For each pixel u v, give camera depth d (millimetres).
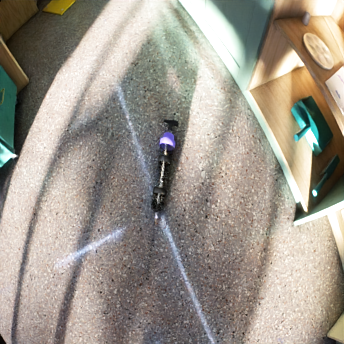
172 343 717
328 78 486
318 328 666
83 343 704
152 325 743
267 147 950
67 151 980
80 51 1194
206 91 1047
